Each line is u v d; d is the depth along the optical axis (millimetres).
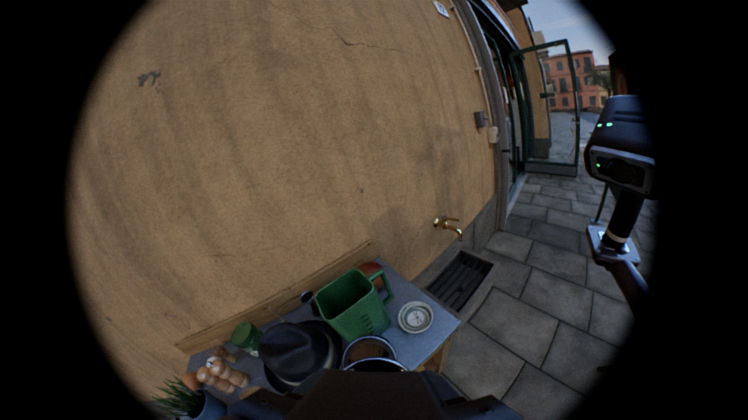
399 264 755
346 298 381
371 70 484
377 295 311
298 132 427
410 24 505
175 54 167
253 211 410
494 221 1368
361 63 460
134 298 189
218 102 294
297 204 471
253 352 312
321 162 480
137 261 211
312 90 414
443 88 682
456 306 780
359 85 479
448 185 829
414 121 625
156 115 198
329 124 465
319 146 466
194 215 321
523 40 1390
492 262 791
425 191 738
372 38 449
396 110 571
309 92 411
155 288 249
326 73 418
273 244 455
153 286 245
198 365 263
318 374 62
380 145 569
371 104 516
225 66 269
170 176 264
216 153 327
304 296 464
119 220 168
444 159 770
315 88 416
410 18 496
